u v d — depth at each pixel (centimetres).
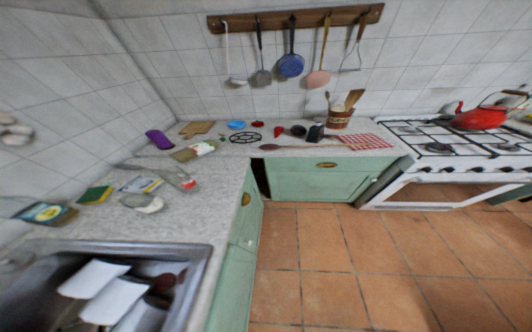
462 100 99.5
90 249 44.2
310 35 74.6
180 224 49.4
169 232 47.4
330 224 127.6
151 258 54.6
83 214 54.3
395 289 92.6
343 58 82.2
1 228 45.9
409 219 127.8
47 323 43.5
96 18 70.5
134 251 43.1
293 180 106.6
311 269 102.8
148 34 76.5
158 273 53.8
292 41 74.0
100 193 58.6
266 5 67.3
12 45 48.0
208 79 94.0
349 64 84.5
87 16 67.2
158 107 103.0
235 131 102.5
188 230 47.6
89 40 66.9
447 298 88.4
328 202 145.2
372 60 82.5
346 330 80.4
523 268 97.9
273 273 102.0
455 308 85.0
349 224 126.8
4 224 46.4
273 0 65.9
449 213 130.5
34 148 52.1
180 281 51.1
